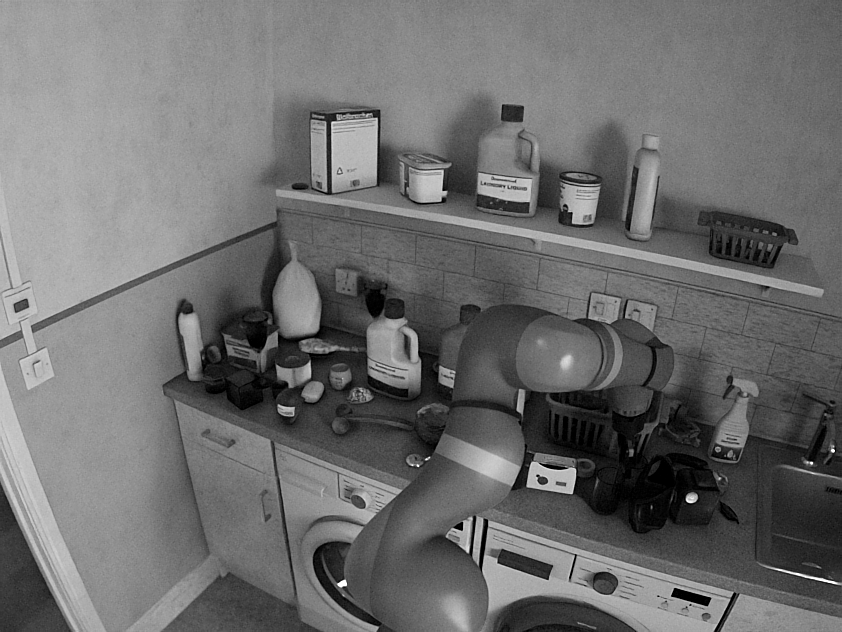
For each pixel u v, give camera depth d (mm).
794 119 1313
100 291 1491
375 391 1803
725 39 1316
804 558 1482
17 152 1176
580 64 1497
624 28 1413
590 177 1486
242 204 1938
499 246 1789
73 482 1504
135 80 1428
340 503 1625
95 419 1549
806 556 1488
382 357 1735
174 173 1639
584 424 1625
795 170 1357
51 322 1364
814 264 1416
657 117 1464
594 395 1826
